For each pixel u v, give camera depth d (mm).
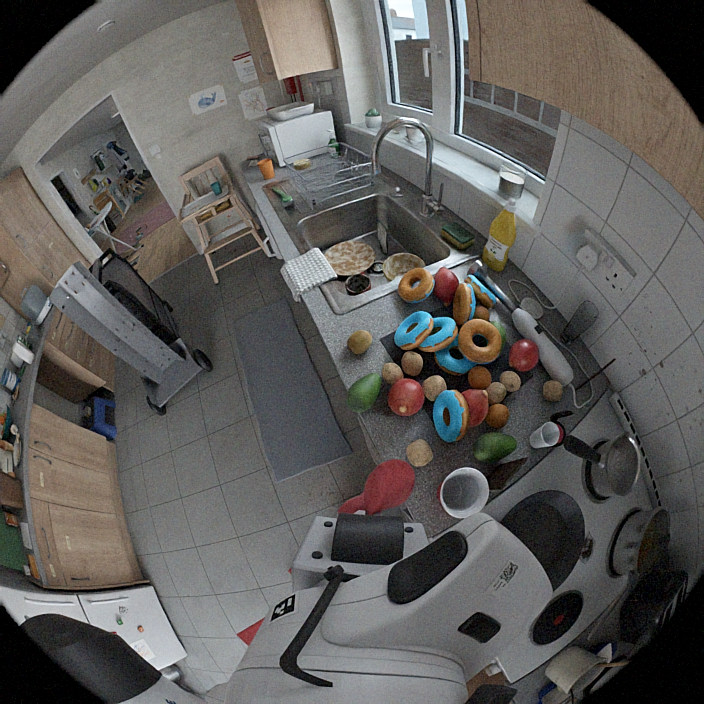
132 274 1527
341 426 1430
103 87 640
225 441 1468
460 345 508
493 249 622
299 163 1049
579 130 243
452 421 418
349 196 951
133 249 3032
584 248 367
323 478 1302
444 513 411
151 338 1411
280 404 1536
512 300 611
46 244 1100
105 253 1349
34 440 716
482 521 68
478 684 298
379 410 530
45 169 1581
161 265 2560
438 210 740
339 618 55
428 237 806
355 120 1056
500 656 200
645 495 273
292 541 1146
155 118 1185
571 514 321
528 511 367
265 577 1044
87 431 1234
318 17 509
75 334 1407
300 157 1198
